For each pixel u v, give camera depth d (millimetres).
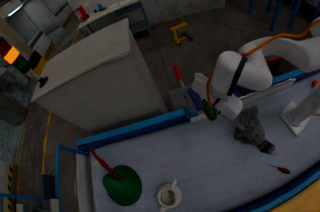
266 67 283
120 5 2206
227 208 538
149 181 692
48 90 463
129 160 774
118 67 484
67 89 499
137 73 534
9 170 1883
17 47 1498
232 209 529
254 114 556
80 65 471
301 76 694
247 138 622
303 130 594
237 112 404
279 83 661
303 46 217
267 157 601
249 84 308
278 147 605
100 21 2742
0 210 657
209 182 624
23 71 394
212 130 751
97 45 510
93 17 2290
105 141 804
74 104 589
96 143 786
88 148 805
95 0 2292
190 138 759
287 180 509
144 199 648
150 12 2884
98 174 767
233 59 299
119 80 541
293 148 573
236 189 573
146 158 759
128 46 443
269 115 700
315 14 1839
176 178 672
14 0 2385
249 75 290
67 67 498
